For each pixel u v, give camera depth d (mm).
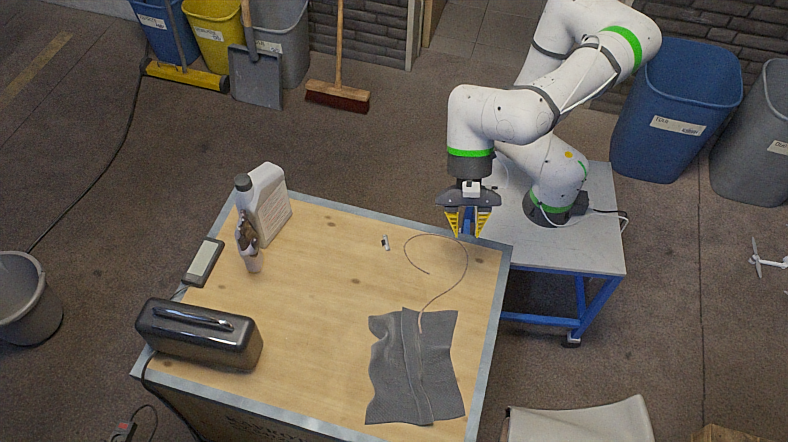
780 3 2203
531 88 1133
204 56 2862
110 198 2489
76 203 2467
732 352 2154
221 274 1494
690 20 2353
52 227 2392
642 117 2329
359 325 1422
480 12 3284
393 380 1344
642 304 2258
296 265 1514
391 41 2863
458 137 1221
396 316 1431
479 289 1486
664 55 2444
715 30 2358
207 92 2869
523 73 1556
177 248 2354
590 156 2687
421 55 3064
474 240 1570
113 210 2454
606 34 1263
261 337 1336
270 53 2604
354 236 1570
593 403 2033
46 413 1972
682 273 2341
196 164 2607
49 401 1995
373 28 2829
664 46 2411
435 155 2669
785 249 2419
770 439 1978
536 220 1751
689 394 2060
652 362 2124
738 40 2366
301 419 1290
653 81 2554
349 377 1347
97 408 1985
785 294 2298
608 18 1327
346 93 2722
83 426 1951
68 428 1946
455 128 1220
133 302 2214
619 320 2217
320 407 1307
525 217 1776
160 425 1958
